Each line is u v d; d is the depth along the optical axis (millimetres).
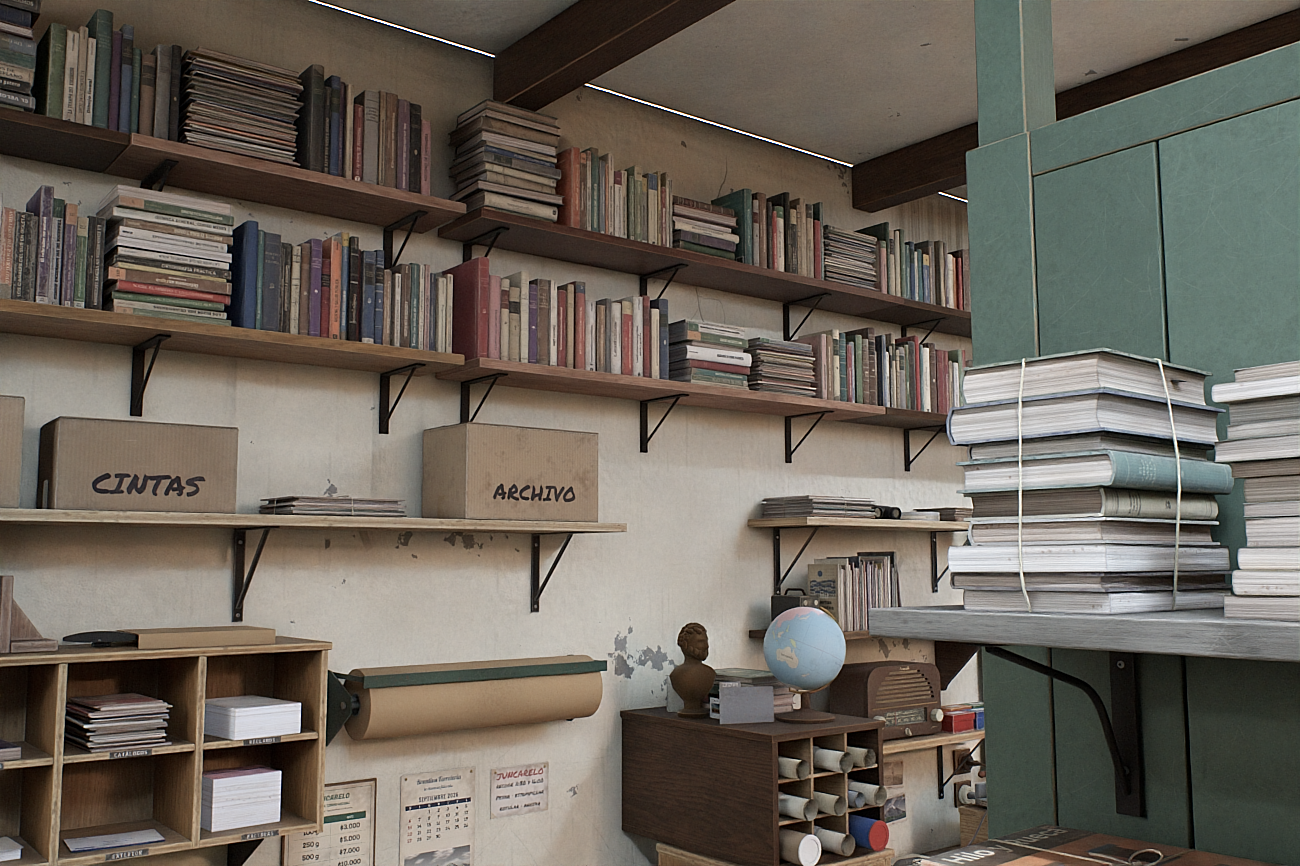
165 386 2602
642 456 3424
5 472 2184
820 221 3677
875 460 4063
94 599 2474
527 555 3150
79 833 2359
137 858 2482
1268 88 1050
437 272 3054
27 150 2405
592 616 3264
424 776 2904
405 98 3040
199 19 2721
